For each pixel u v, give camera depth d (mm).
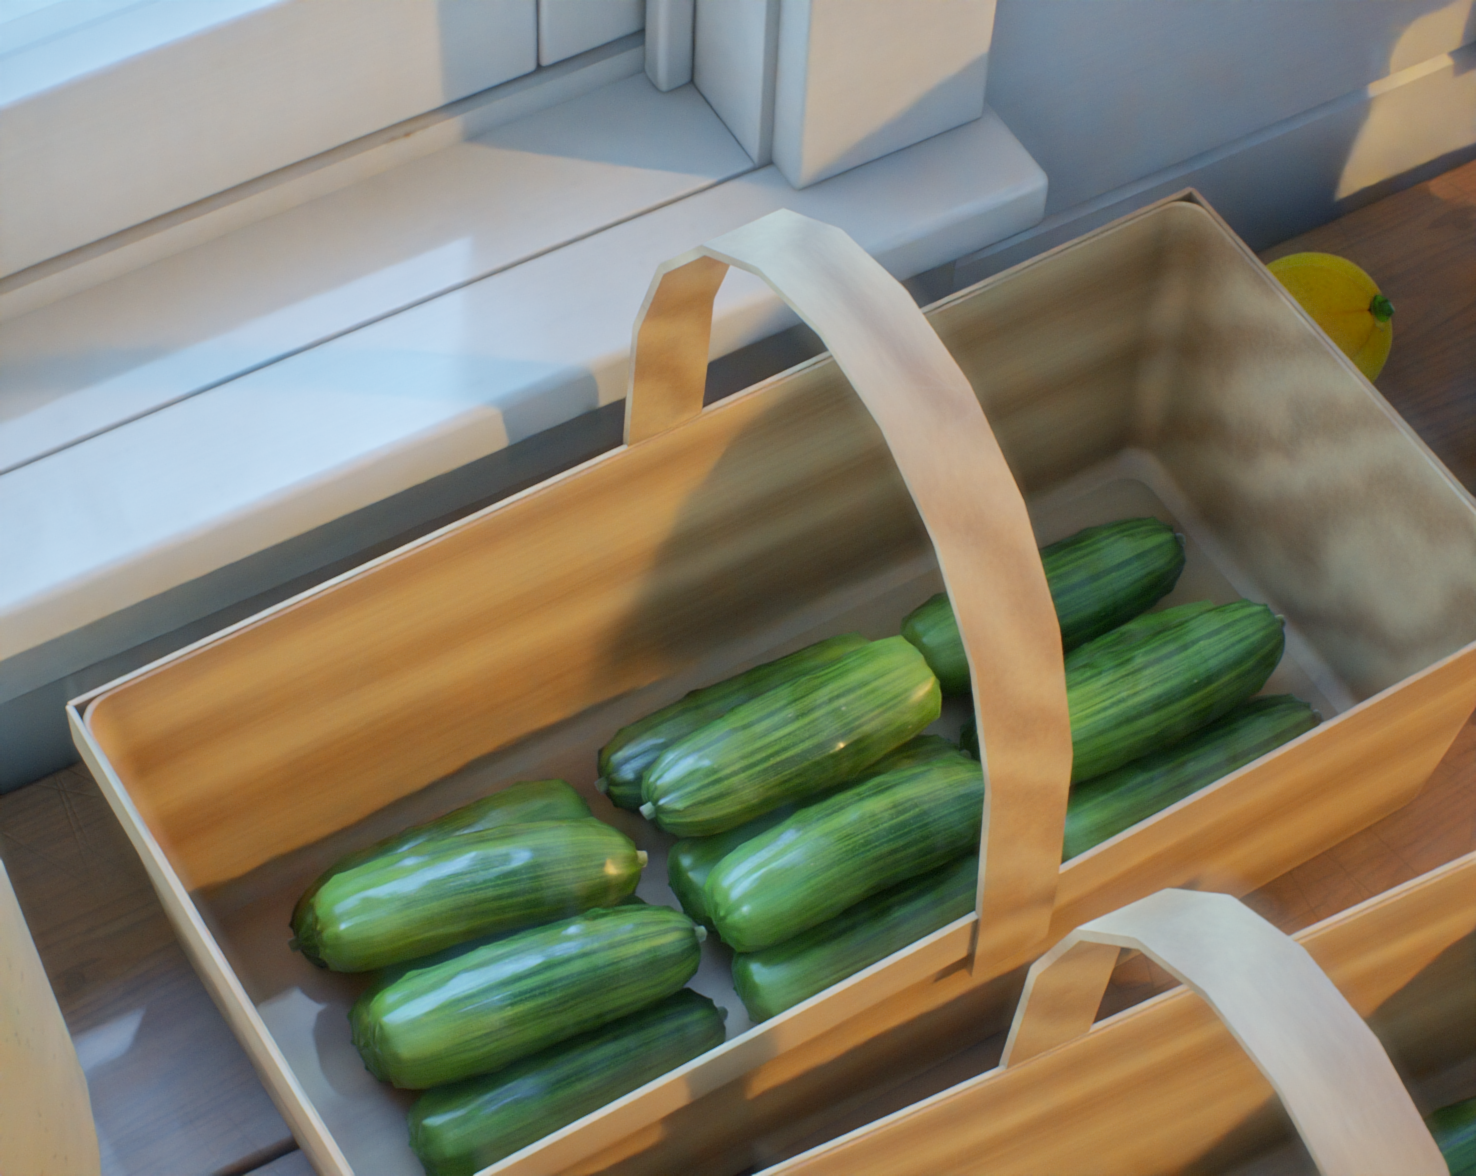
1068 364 1121
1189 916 788
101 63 978
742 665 1119
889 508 1119
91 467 997
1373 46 1211
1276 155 1232
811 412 1063
